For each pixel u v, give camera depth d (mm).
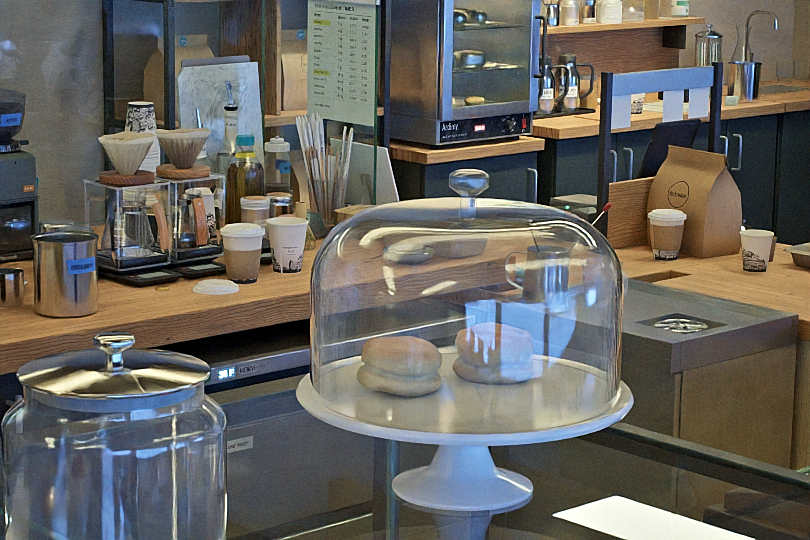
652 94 8048
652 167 5288
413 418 1647
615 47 7908
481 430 1616
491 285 4594
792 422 4444
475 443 1598
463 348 1755
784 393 4363
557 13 7504
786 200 7978
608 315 4392
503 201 6958
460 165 6790
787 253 5096
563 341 4292
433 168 6706
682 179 5069
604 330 4202
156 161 4837
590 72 7832
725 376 4211
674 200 5067
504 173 6940
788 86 8395
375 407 1678
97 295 3957
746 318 4384
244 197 4760
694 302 4526
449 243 4535
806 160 8026
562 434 1617
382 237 4792
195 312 3997
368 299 4307
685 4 8002
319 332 4224
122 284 4228
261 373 4004
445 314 4407
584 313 4408
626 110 5075
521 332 1778
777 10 8611
